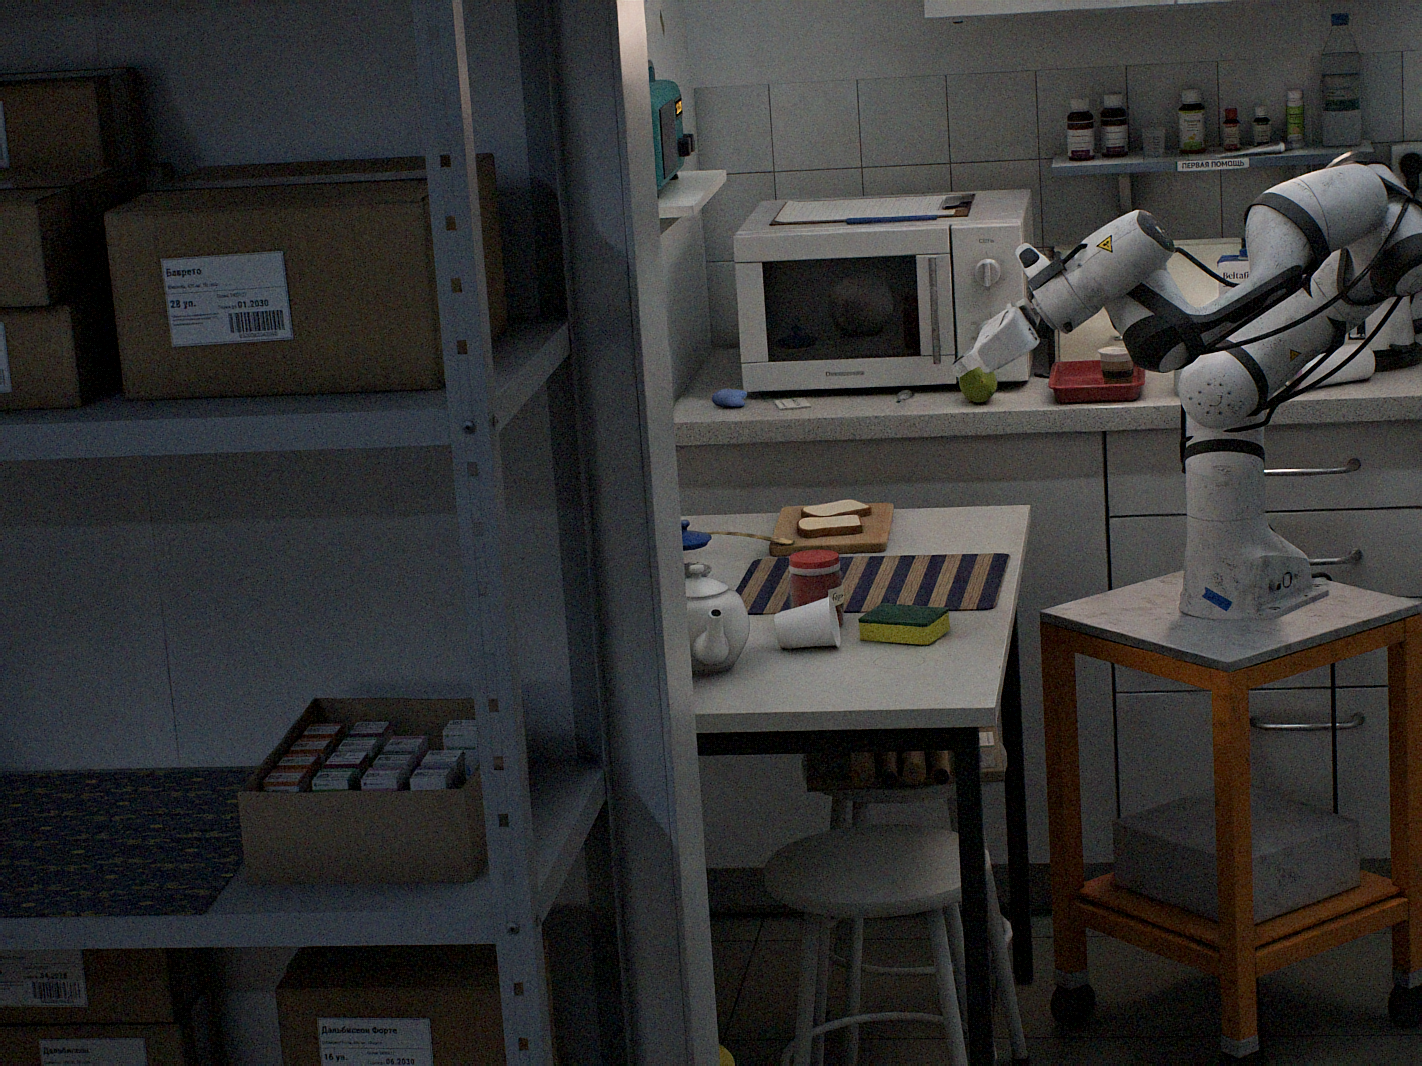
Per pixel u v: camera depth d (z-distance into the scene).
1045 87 5.456
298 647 3.091
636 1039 3.148
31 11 2.966
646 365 2.984
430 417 2.592
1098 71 5.437
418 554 3.050
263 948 3.177
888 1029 4.857
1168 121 5.443
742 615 4.110
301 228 2.643
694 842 3.177
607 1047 3.146
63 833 2.959
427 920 2.705
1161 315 4.143
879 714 3.923
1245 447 4.539
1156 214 5.486
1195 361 4.464
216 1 2.940
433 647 3.072
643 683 3.052
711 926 5.319
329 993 2.920
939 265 5.097
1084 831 5.185
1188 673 4.439
